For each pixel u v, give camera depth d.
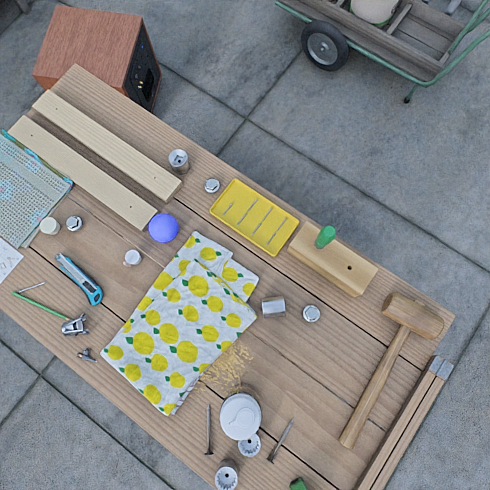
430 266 1.628
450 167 1.735
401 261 1.636
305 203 1.709
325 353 0.824
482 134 1.771
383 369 0.783
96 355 0.833
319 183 1.731
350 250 0.806
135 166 0.914
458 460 1.448
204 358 0.798
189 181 0.927
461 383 1.513
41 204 0.910
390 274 0.862
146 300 0.824
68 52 1.488
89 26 1.515
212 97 1.855
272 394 0.806
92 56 1.481
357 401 0.799
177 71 1.890
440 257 1.637
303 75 1.869
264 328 0.839
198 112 1.832
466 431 1.471
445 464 1.446
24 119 0.952
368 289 0.855
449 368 0.778
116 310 0.856
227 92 1.855
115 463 1.471
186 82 1.874
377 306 0.846
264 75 1.874
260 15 1.960
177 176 0.931
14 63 1.923
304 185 1.730
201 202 0.914
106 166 0.942
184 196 0.918
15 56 1.933
